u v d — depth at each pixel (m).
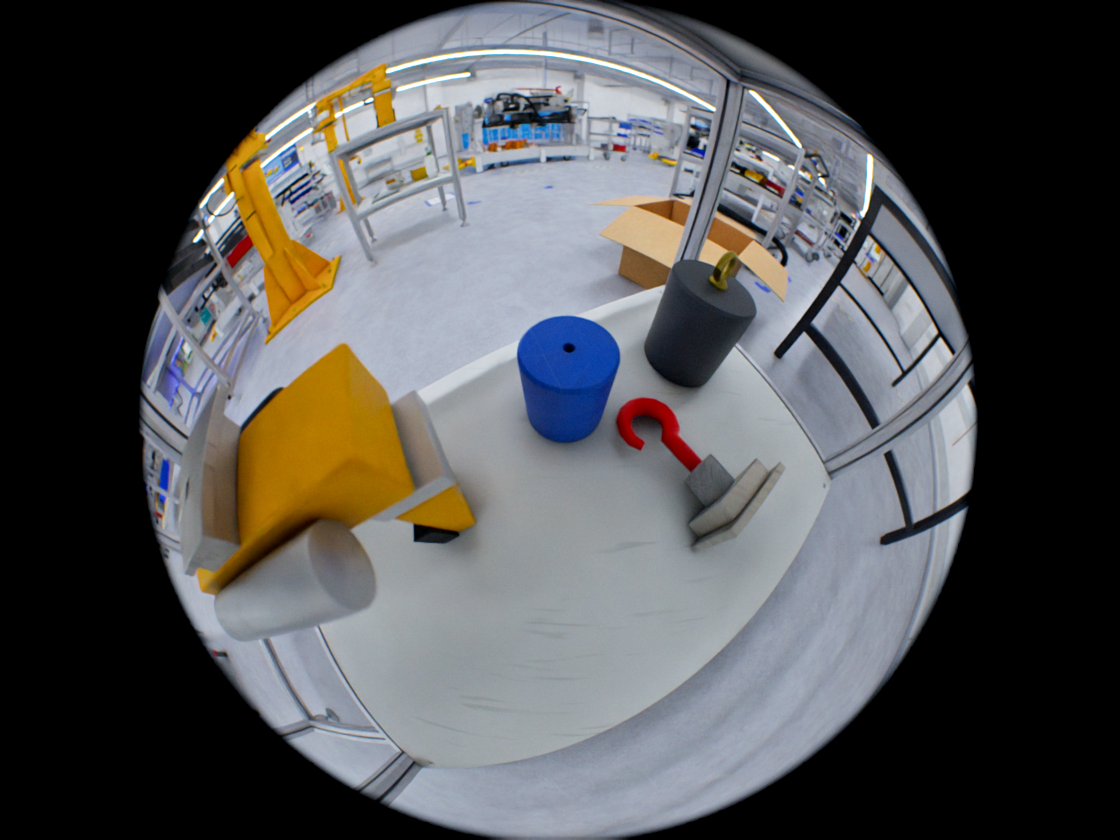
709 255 0.569
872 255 2.410
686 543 0.291
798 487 0.316
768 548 0.275
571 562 0.284
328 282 1.026
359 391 0.117
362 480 0.096
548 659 0.224
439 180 0.891
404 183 1.011
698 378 0.374
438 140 4.595
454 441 0.353
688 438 0.359
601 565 0.282
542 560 0.285
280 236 0.601
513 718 0.174
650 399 0.357
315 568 0.068
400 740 0.110
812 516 0.288
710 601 0.250
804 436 0.361
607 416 0.374
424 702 0.170
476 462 0.340
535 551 0.290
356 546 0.109
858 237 0.223
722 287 0.273
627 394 0.392
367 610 0.230
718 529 0.240
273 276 0.734
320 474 0.080
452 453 0.345
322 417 0.093
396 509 0.149
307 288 1.000
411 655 0.209
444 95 3.070
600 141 7.351
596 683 0.206
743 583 0.256
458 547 0.288
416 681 0.188
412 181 0.993
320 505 0.087
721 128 0.172
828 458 0.336
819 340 0.564
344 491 0.093
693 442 0.357
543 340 0.268
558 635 0.241
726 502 0.223
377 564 0.265
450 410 0.376
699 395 0.395
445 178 0.898
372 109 2.102
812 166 0.360
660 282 0.829
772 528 0.289
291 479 0.077
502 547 0.291
